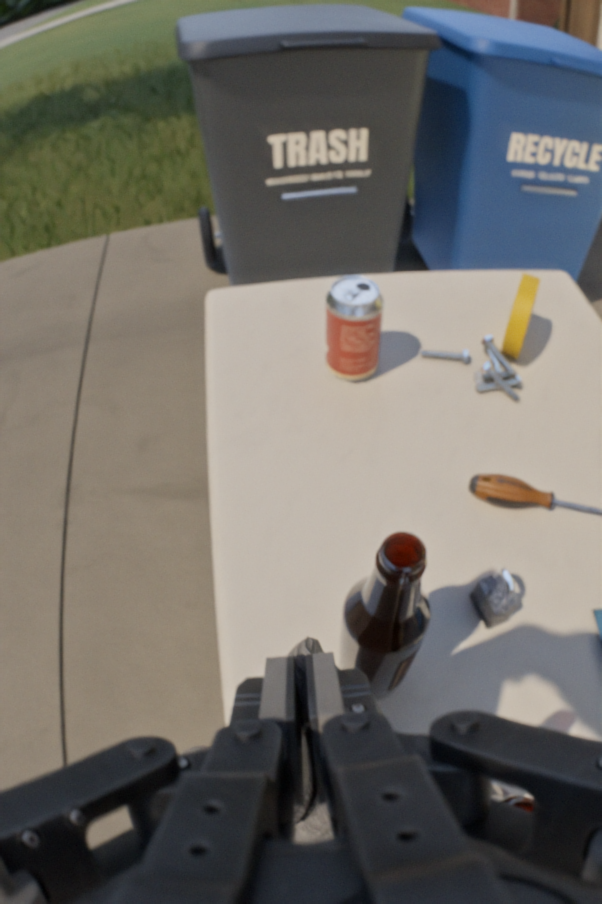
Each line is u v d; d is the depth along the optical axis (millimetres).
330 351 680
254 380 715
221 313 799
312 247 1568
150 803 80
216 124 1192
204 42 988
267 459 640
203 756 93
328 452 644
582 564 546
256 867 55
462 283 837
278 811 88
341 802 66
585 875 53
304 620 525
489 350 723
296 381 712
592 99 1198
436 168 1693
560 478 613
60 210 2510
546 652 491
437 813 57
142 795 78
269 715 101
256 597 540
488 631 509
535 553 557
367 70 1129
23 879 55
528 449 639
